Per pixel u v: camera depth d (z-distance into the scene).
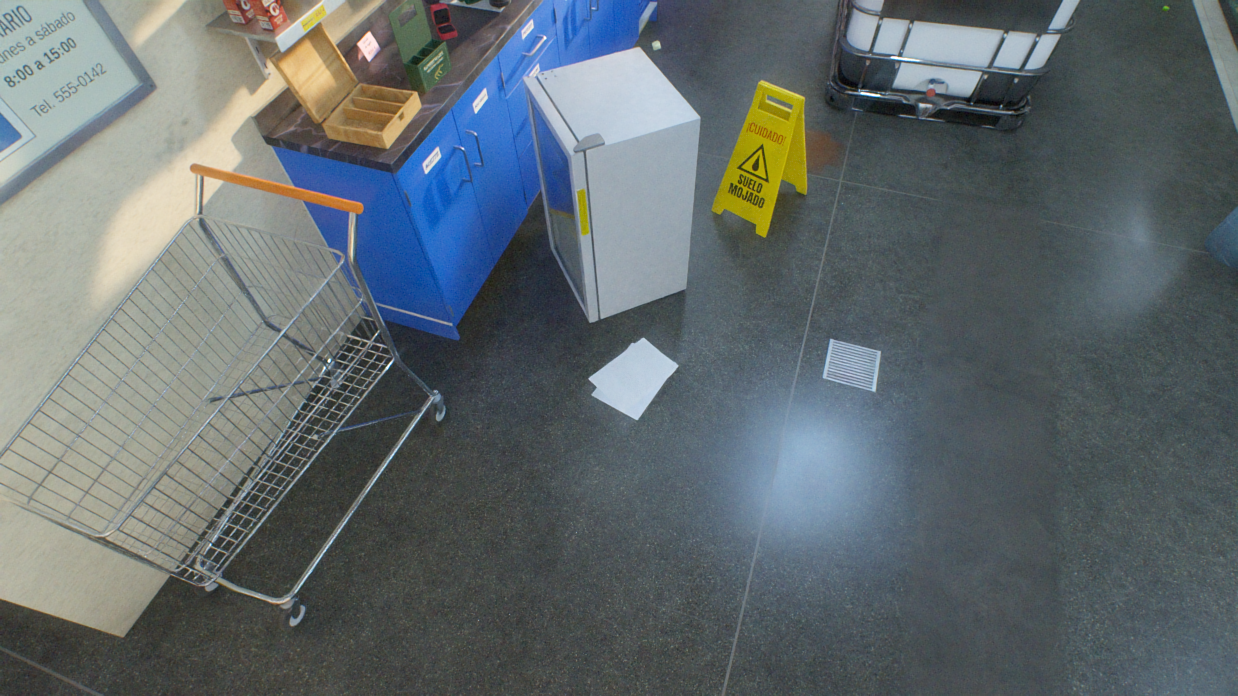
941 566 2.037
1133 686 1.827
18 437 1.531
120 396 1.621
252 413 2.234
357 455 2.314
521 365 2.531
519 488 2.225
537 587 2.026
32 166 1.394
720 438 2.322
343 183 2.032
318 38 1.900
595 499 2.195
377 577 2.056
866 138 3.330
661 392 2.443
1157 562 2.029
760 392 2.433
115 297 1.667
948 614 1.952
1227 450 2.250
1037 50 3.009
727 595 1.999
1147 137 3.284
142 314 1.750
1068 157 3.204
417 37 2.037
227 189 1.905
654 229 2.356
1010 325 2.594
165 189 1.721
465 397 2.449
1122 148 3.236
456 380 2.496
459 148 2.160
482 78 2.231
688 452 2.292
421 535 2.134
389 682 1.876
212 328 1.866
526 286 2.777
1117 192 3.045
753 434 2.329
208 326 1.966
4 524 1.551
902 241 2.886
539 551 2.094
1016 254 2.824
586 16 2.956
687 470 2.251
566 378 2.490
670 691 1.846
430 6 2.421
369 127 1.968
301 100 1.853
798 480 2.220
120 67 1.521
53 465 1.489
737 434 2.330
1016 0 2.833
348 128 1.891
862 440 2.305
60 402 1.603
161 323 1.812
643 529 2.129
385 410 2.423
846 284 2.743
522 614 1.979
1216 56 3.706
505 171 2.581
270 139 1.967
